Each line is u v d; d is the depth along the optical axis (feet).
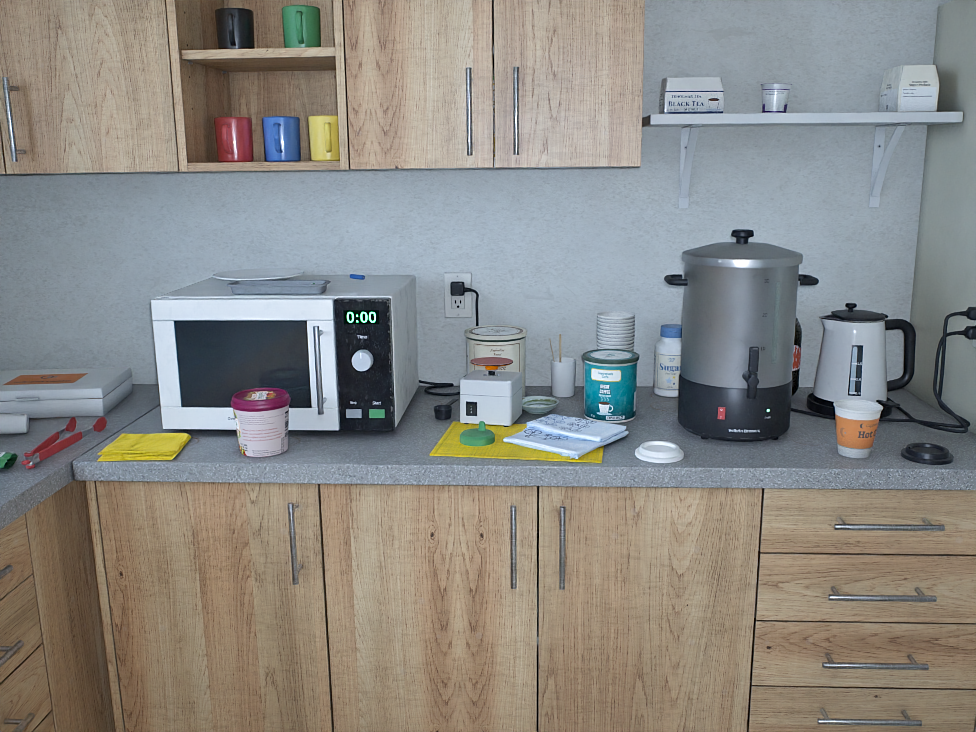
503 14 5.866
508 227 7.252
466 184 7.195
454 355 7.515
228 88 7.003
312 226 7.341
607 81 5.922
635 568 5.801
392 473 5.611
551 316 7.394
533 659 5.988
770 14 6.781
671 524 5.719
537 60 5.918
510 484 5.582
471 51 5.929
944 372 6.585
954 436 6.042
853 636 5.820
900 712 5.923
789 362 5.935
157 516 5.913
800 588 5.767
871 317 6.398
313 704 6.161
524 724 6.102
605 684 5.999
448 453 5.774
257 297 6.091
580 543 5.784
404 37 5.933
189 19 6.219
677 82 6.524
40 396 6.665
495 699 6.071
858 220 7.082
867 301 7.219
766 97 6.680
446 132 6.055
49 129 6.202
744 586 5.785
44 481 5.420
